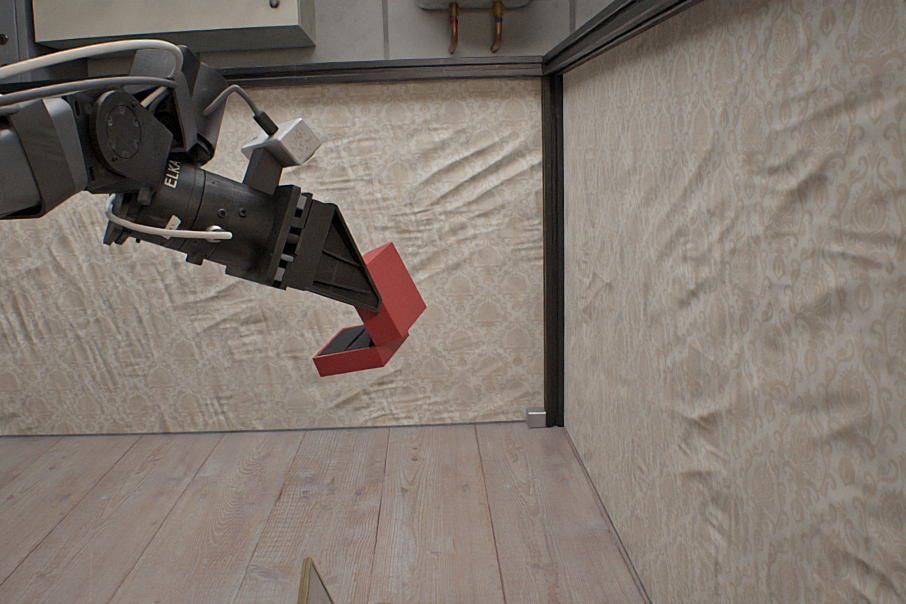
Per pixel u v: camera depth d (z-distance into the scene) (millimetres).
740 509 499
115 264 1163
